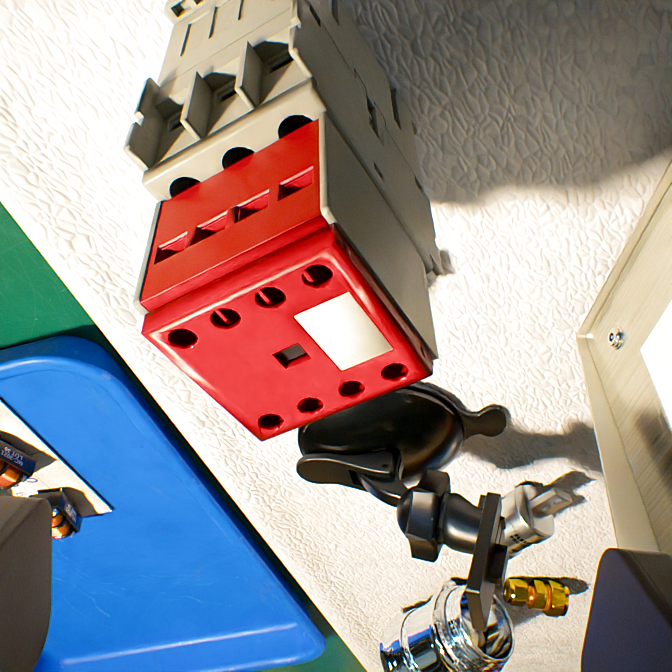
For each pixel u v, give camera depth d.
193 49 0.197
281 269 0.135
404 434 0.343
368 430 0.341
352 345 0.149
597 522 0.431
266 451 0.377
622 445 0.282
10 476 0.404
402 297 0.155
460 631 0.435
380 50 0.233
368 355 0.151
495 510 0.308
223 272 0.143
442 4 0.224
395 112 0.228
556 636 0.539
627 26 0.231
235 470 0.379
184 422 0.349
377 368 0.154
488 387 0.346
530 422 0.365
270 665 0.572
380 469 0.340
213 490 0.447
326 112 0.158
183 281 0.144
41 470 0.432
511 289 0.305
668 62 0.240
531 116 0.251
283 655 0.571
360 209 0.152
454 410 0.351
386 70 0.238
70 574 0.521
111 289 0.294
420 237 0.189
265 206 0.151
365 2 0.223
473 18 0.227
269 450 0.377
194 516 0.473
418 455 0.353
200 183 0.167
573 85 0.243
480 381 0.343
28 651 0.093
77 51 0.231
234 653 0.582
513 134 0.255
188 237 0.154
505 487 0.404
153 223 0.166
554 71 0.240
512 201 0.274
